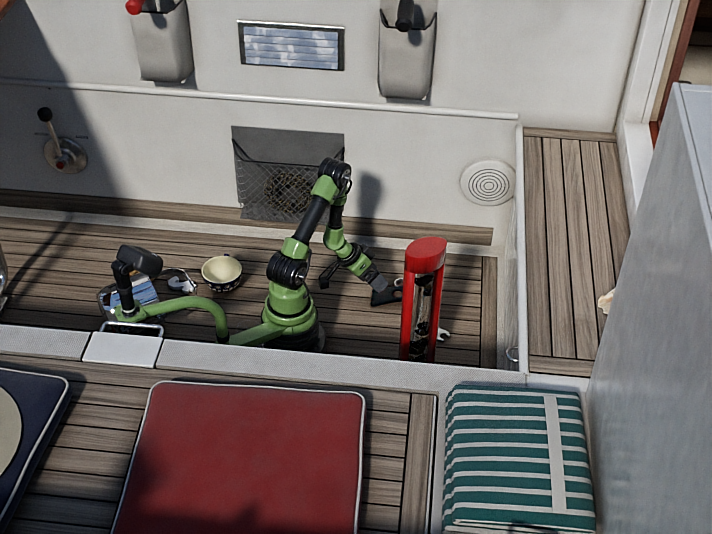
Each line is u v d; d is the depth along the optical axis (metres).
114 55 2.422
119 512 1.550
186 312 2.536
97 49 2.416
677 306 1.198
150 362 1.839
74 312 2.533
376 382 1.805
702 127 1.246
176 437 1.644
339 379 1.810
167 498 1.557
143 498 1.557
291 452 1.622
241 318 2.521
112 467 1.663
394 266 2.668
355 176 2.599
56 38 2.408
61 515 1.594
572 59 2.280
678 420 1.149
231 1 2.279
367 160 2.557
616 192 2.222
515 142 2.380
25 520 1.587
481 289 2.606
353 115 2.463
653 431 1.263
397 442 1.705
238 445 1.632
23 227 2.780
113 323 1.925
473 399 1.706
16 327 1.902
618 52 2.253
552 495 1.555
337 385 1.813
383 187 2.614
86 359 1.845
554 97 2.357
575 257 2.060
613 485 1.480
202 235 2.759
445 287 2.609
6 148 2.675
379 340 2.467
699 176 1.171
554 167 2.290
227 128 2.538
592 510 1.544
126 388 1.791
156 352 1.858
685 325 1.154
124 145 2.618
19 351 1.856
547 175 2.267
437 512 1.602
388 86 2.308
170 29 2.260
